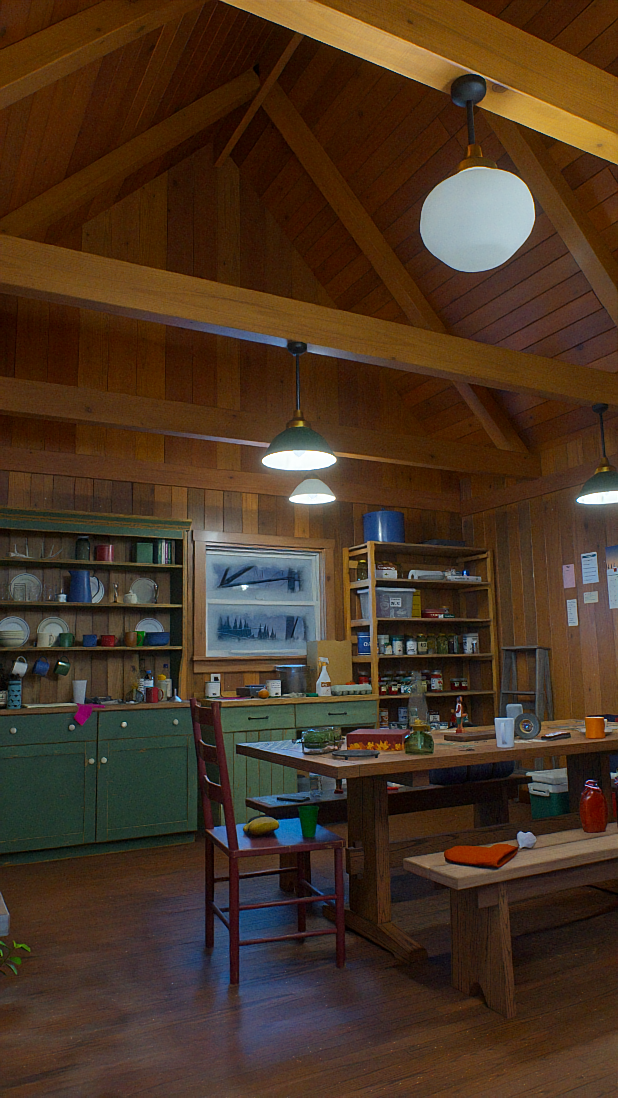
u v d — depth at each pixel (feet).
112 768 14.945
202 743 9.676
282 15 5.272
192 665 17.635
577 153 13.955
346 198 17.940
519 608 19.708
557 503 18.722
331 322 11.021
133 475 17.530
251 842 9.245
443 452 17.844
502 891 7.924
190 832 15.655
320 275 20.659
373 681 18.303
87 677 16.439
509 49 6.057
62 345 17.262
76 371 17.330
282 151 18.748
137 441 17.776
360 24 5.360
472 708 21.133
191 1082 6.613
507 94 6.062
